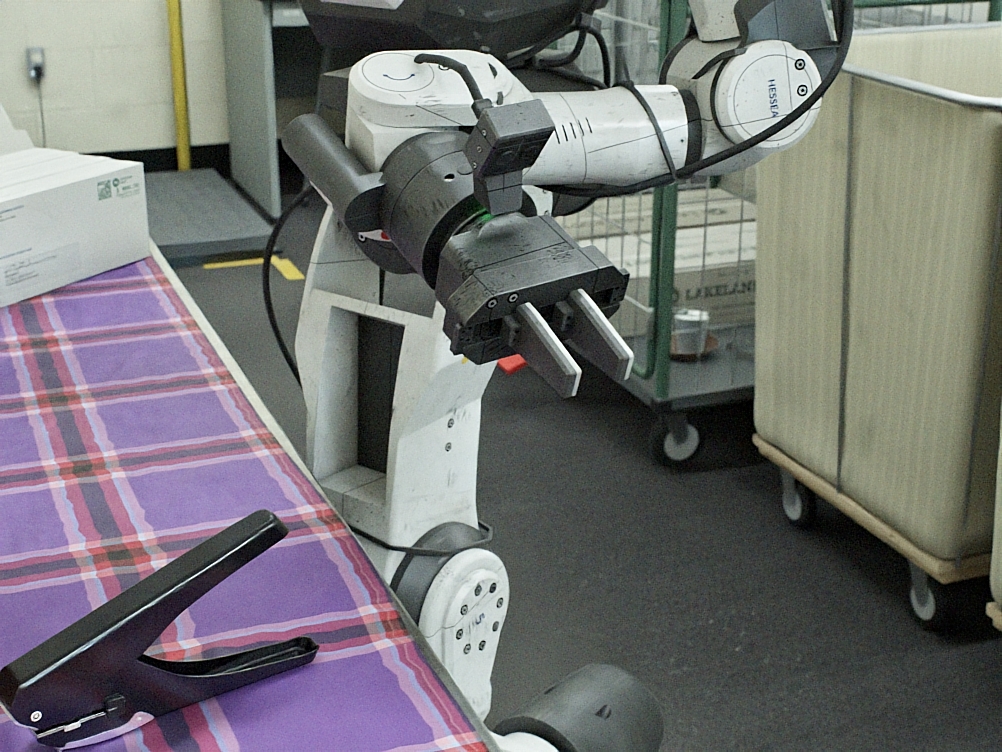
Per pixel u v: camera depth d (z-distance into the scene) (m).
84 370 1.363
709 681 2.369
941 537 2.365
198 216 4.681
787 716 2.279
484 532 2.847
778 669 2.403
